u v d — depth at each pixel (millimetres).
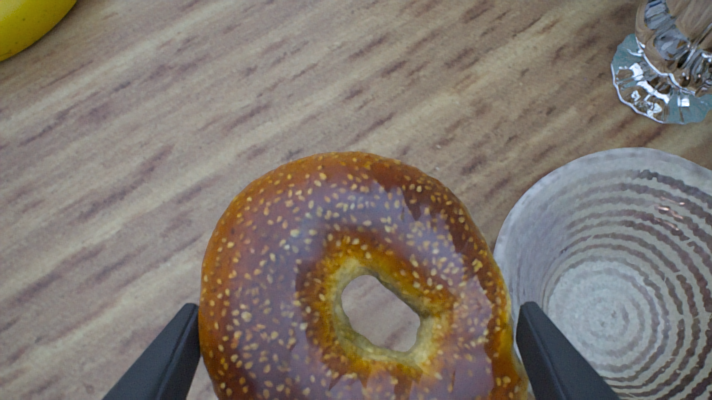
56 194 328
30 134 341
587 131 356
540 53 376
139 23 373
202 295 161
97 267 313
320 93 358
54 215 323
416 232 164
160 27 372
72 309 304
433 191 170
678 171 280
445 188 174
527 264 278
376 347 169
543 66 372
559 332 156
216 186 333
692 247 292
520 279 271
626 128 358
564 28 384
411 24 380
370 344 170
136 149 340
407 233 164
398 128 351
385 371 158
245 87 358
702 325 289
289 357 153
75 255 315
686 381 276
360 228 163
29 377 291
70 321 302
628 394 277
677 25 305
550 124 356
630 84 364
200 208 328
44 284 309
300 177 166
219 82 359
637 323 305
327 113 353
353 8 383
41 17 345
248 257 158
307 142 346
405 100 359
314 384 153
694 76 308
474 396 158
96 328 301
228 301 155
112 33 369
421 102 359
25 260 313
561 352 148
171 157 339
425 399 156
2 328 299
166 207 327
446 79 366
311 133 348
